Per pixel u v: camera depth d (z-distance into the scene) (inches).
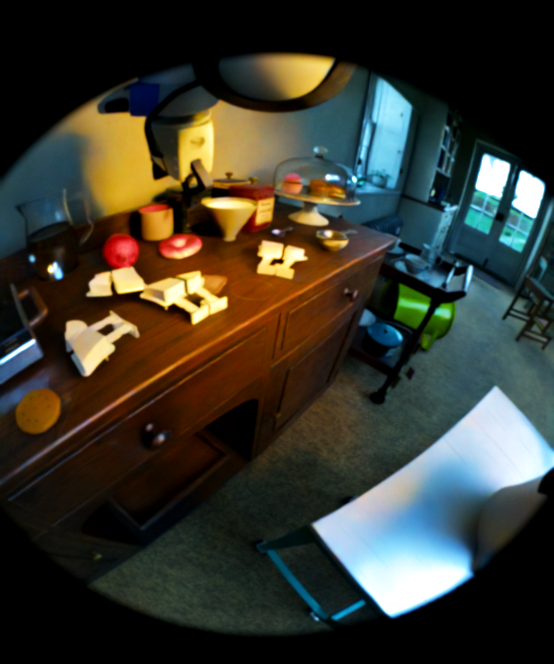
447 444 12.05
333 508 37.41
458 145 88.12
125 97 6.05
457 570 6.60
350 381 58.23
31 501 8.73
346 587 26.37
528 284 72.95
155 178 14.07
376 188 68.36
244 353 18.48
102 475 12.94
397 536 8.48
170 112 7.14
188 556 29.26
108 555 19.18
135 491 31.82
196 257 21.02
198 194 13.21
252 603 24.07
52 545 11.25
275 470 42.18
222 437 39.38
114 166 19.18
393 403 54.46
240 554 30.61
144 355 12.82
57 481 10.04
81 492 11.94
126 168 20.30
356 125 41.20
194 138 9.33
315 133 35.57
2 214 13.27
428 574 6.77
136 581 24.02
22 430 8.53
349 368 61.09
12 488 6.95
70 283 17.30
